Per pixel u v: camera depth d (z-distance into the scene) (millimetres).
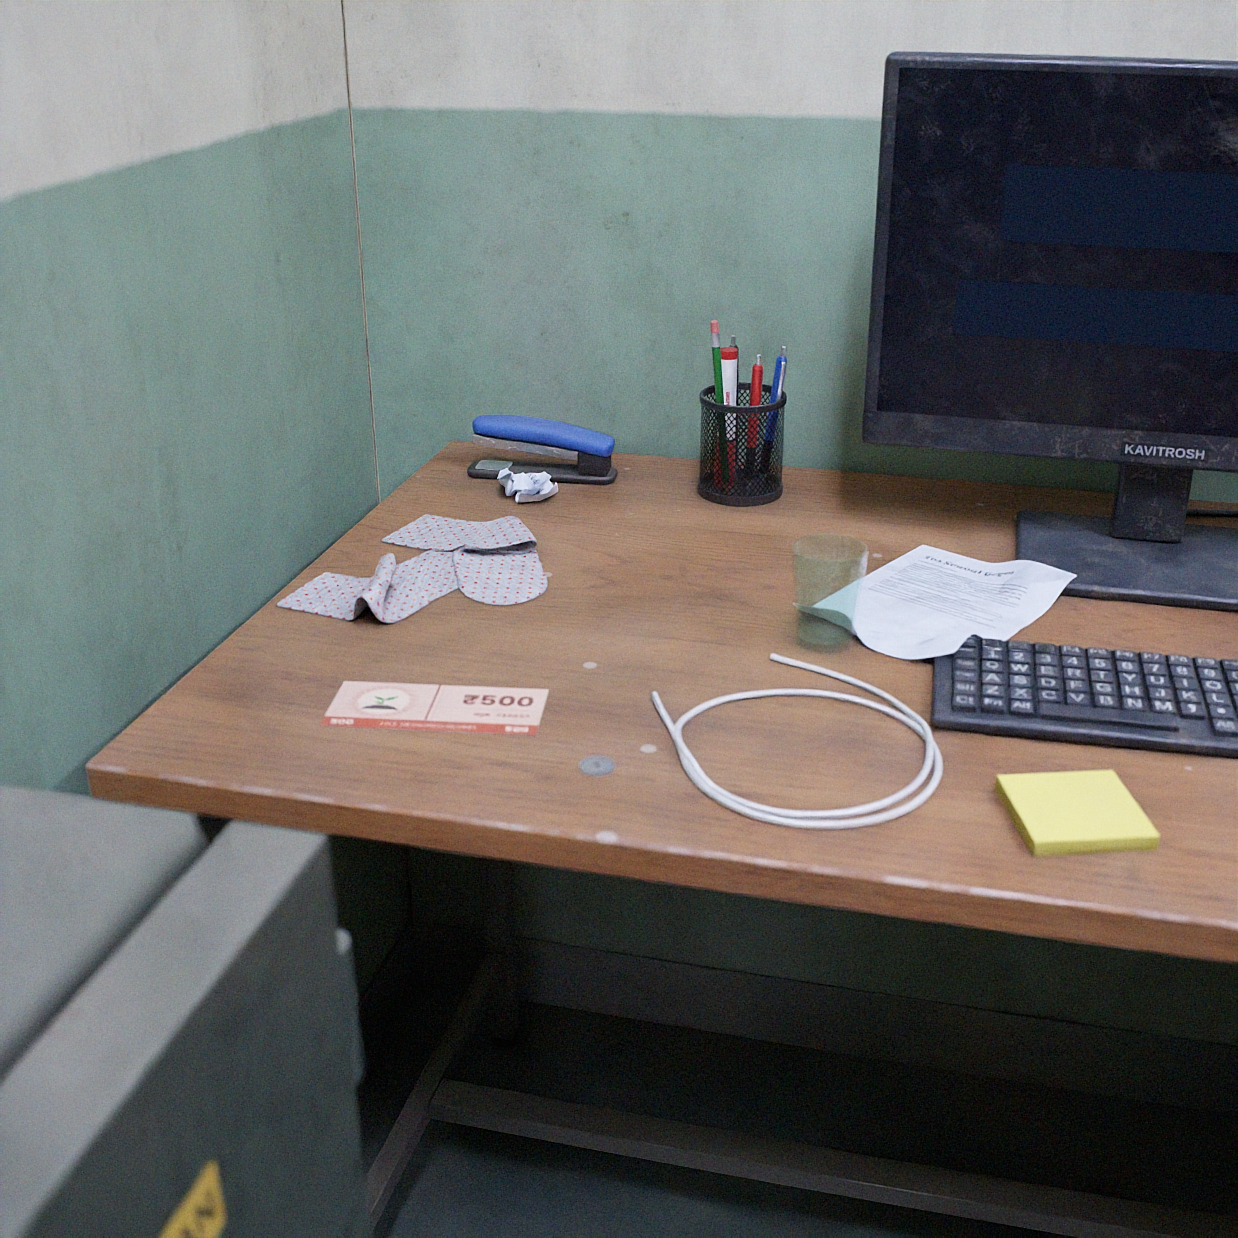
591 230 1465
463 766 959
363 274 1545
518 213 1476
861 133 1362
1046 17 1281
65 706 1109
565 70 1406
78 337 1077
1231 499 1414
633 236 1456
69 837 562
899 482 1446
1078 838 860
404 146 1477
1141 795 921
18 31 971
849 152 1372
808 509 1380
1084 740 975
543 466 1470
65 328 1060
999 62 1114
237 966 504
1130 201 1130
